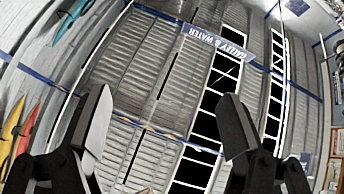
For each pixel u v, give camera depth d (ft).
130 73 17.896
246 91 21.678
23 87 8.516
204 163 16.967
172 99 18.516
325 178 3.387
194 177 16.492
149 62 18.800
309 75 23.951
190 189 16.014
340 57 3.610
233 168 0.216
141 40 18.765
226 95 0.261
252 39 24.801
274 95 21.408
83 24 13.284
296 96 21.661
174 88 18.942
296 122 20.799
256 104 21.313
